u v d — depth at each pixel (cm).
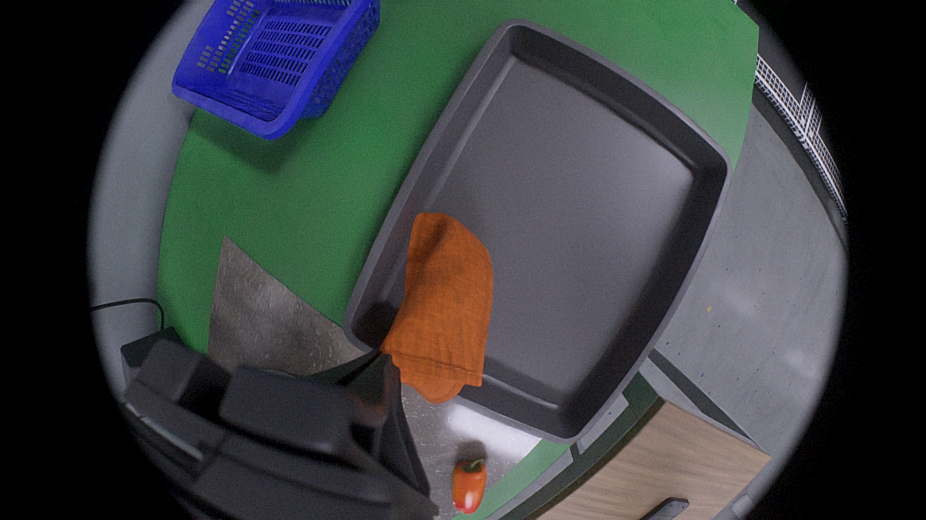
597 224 23.9
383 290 26.1
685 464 23.5
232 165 26.9
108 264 20.5
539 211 24.2
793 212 86.3
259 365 29.9
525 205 24.3
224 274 28.8
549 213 24.2
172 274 30.6
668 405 22.7
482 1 22.1
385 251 22.8
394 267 25.8
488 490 29.3
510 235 24.7
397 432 9.3
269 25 23.6
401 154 25.0
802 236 86.7
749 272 94.7
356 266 26.7
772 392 99.3
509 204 24.4
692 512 24.7
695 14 19.0
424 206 24.8
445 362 15.1
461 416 27.7
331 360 28.4
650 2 19.8
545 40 19.3
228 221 27.9
